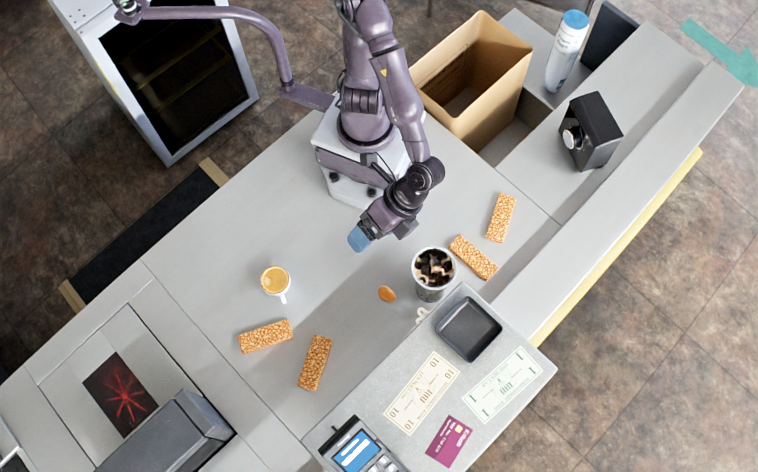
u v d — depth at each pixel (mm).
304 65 2715
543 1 2442
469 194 1524
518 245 1473
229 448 1304
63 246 2407
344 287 1440
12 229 2438
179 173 2523
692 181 2484
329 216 1507
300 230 1494
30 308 2308
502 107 1792
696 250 2370
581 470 2070
